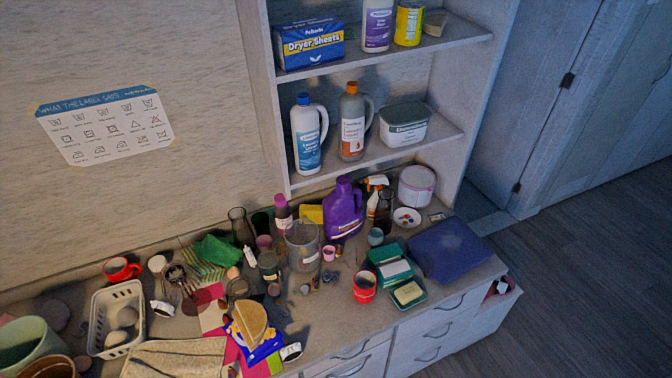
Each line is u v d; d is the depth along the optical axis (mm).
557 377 1956
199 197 1346
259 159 1353
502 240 2630
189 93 1086
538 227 2720
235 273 1304
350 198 1336
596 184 3003
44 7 823
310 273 1359
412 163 1734
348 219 1391
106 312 1241
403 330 1374
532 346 2076
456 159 1446
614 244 2607
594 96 2098
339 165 1215
